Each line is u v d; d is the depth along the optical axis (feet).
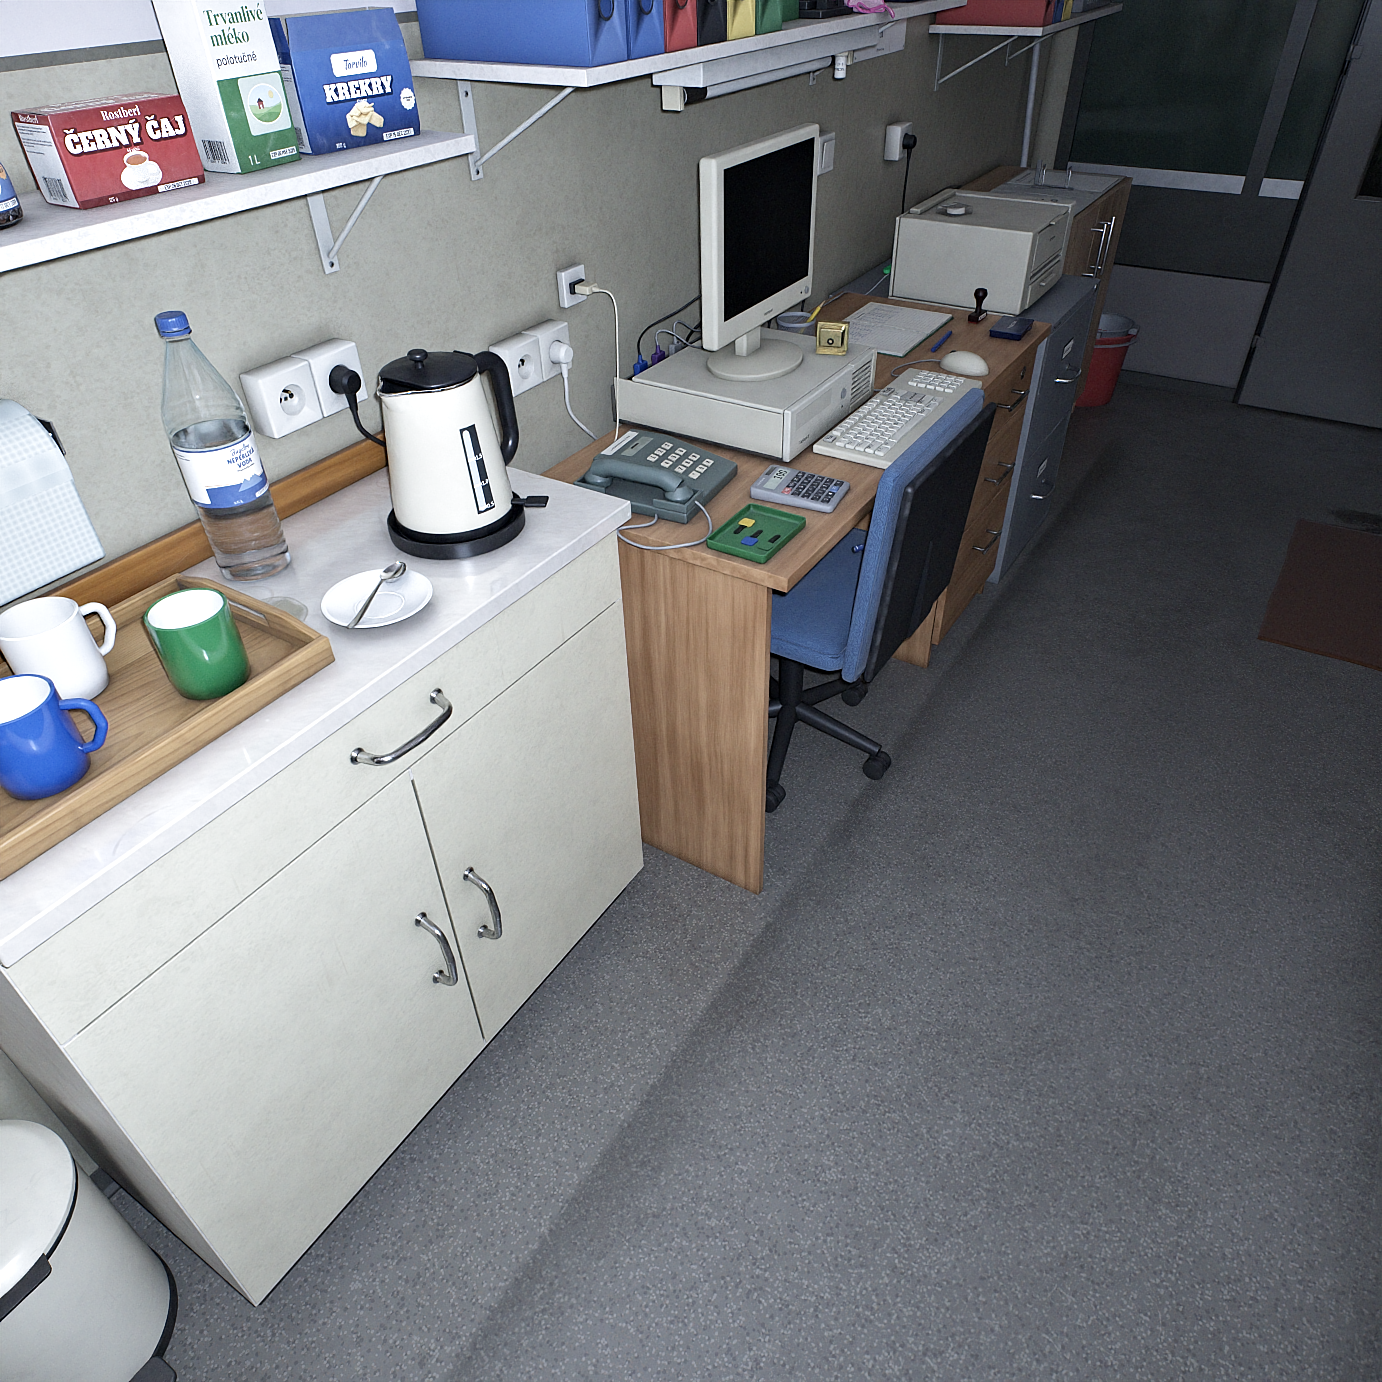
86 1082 3.135
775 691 7.372
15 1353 3.649
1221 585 9.031
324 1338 4.395
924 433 5.394
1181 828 6.683
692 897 6.315
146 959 3.175
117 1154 3.895
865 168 8.353
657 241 6.236
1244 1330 4.334
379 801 3.882
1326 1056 5.346
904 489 5.062
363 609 3.743
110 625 3.490
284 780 3.428
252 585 4.038
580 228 5.593
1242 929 6.017
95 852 2.888
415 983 4.487
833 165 7.863
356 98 3.676
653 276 6.318
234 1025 3.603
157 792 3.082
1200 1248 4.601
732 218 5.219
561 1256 4.640
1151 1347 4.291
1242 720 7.544
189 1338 4.407
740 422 5.687
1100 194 9.878
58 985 2.934
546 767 4.841
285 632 3.629
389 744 3.825
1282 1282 4.480
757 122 6.758
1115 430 11.729
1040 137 11.881
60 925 2.770
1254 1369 4.218
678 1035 5.540
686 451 5.563
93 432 3.688
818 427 5.855
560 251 5.514
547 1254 4.649
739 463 5.722
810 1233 4.694
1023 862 6.479
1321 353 11.451
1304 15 10.026
